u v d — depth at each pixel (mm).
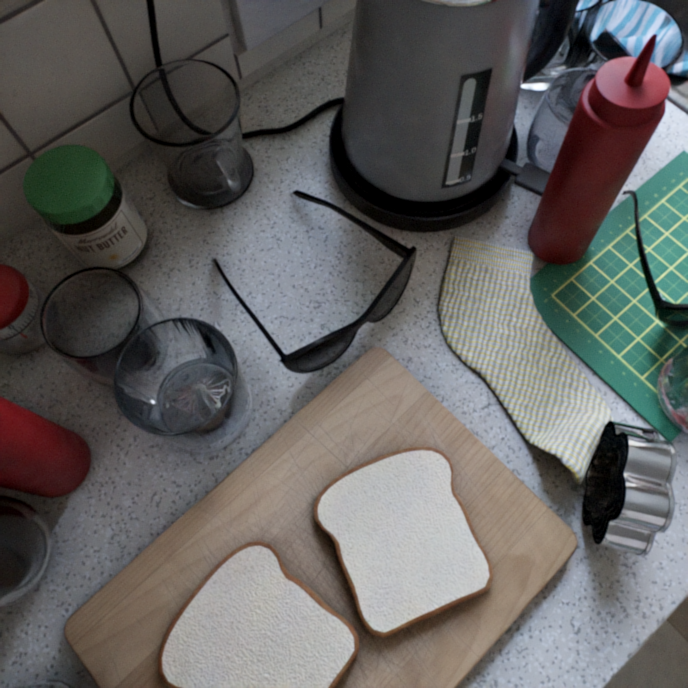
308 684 379
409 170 475
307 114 574
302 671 381
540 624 417
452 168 470
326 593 410
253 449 465
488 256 519
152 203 550
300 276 520
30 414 388
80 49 457
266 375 487
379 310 479
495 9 355
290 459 444
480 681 405
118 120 530
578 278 512
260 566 405
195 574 416
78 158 447
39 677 410
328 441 448
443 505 417
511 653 410
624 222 531
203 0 498
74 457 434
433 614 392
